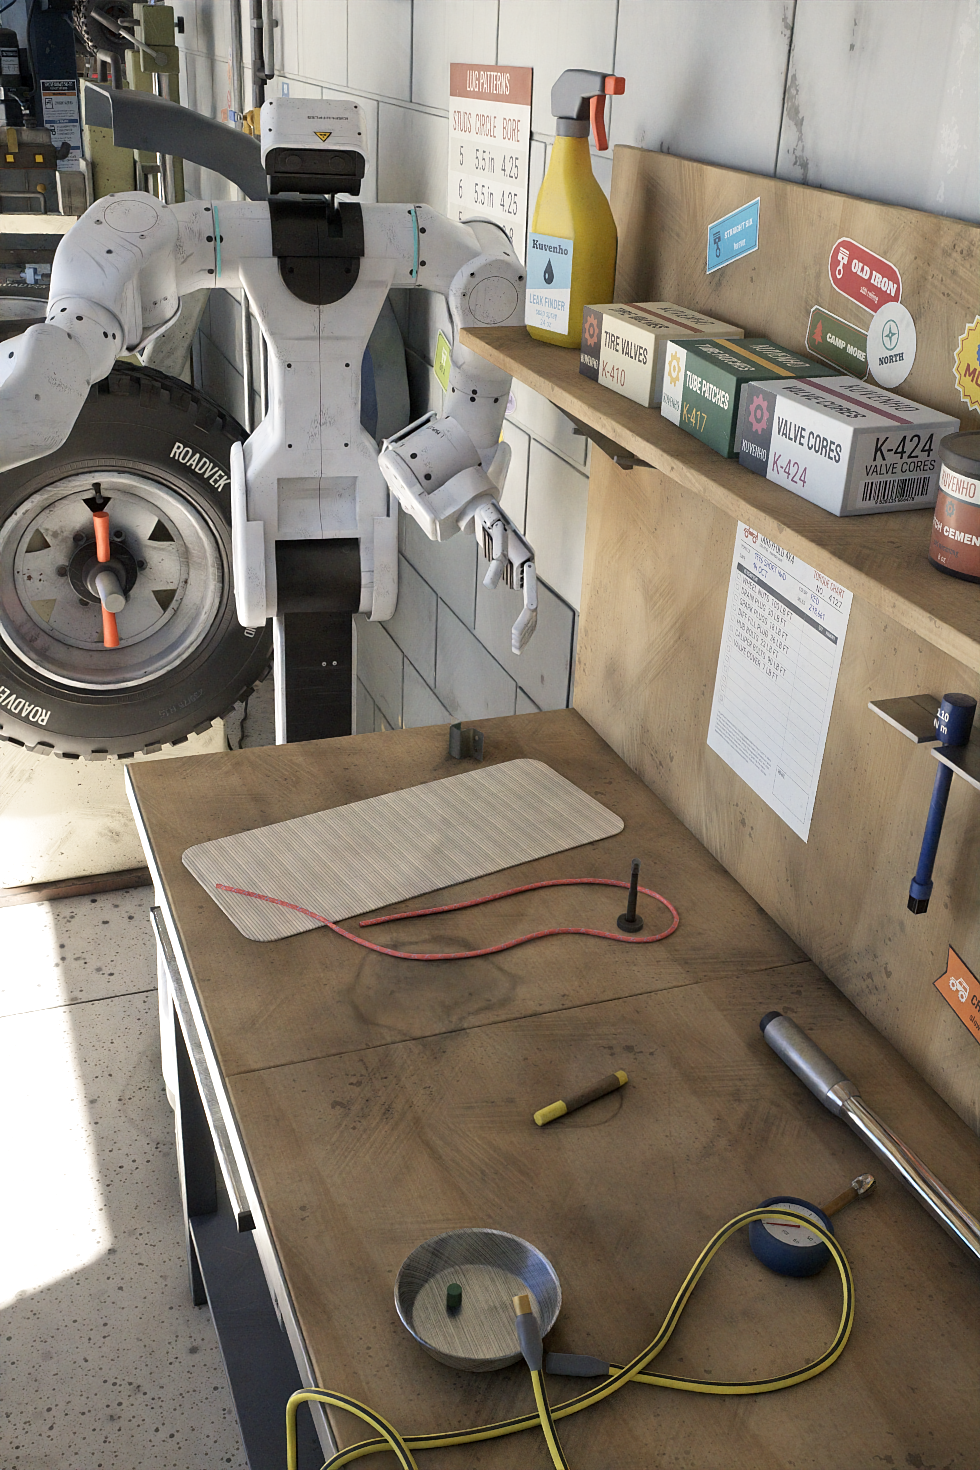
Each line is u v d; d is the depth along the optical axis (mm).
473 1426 984
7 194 3725
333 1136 1229
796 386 1198
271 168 1709
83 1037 2727
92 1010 2800
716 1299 1090
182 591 2742
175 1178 2413
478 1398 1004
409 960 1459
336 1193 1171
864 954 1393
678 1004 1412
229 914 1514
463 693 2573
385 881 1582
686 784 1704
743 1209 1173
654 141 1668
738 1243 1141
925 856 1216
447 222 1825
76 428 2463
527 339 1665
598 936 1510
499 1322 1047
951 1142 1253
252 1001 1389
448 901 1557
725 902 1578
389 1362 1028
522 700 2292
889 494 1125
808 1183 1202
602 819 1723
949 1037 1281
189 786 1759
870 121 1291
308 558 1999
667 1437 983
